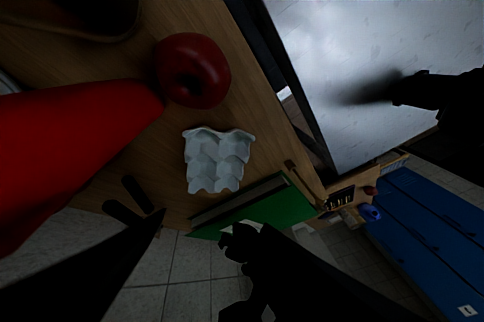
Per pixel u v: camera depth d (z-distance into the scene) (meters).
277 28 0.139
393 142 0.335
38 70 0.109
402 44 0.174
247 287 0.458
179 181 0.247
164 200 0.278
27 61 0.103
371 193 0.576
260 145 0.228
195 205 0.315
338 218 0.901
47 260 0.180
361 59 0.178
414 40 0.173
